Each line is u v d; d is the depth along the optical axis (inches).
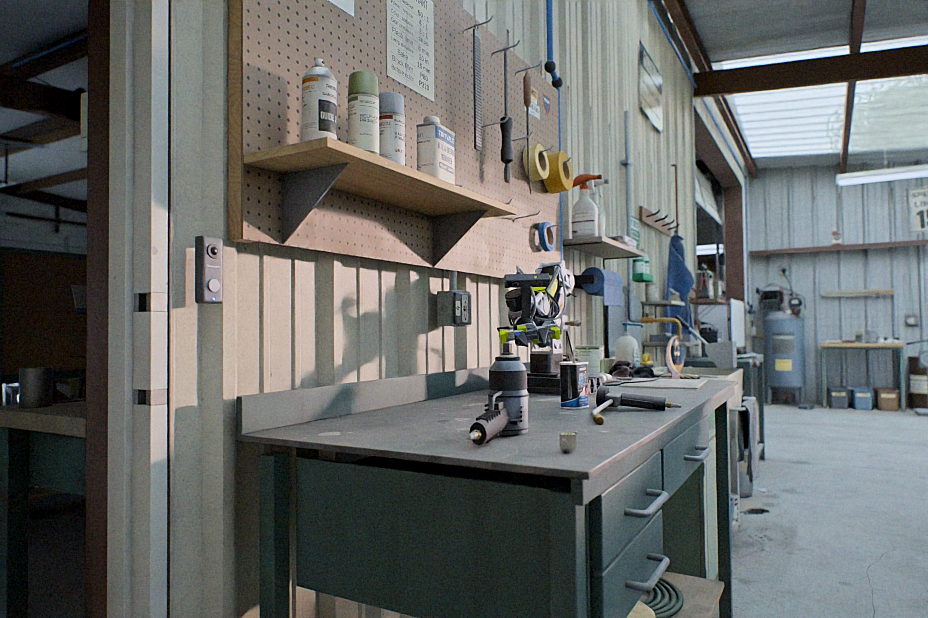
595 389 73.11
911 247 331.43
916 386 316.30
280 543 45.88
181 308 44.33
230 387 46.66
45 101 269.21
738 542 125.46
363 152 45.22
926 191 327.67
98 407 46.33
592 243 101.66
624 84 142.02
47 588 106.29
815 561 114.89
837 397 325.65
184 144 44.84
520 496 37.72
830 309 349.43
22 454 64.65
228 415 46.45
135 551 41.75
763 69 204.15
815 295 352.33
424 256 66.49
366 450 39.85
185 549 44.18
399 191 55.72
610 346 127.63
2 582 63.57
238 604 48.00
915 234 330.84
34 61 253.86
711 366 176.60
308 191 47.83
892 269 334.71
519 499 37.75
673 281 170.15
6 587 63.19
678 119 198.33
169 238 42.60
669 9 171.44
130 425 42.01
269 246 51.48
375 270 63.52
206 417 45.68
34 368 63.62
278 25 49.29
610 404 56.52
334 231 54.38
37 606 99.30
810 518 140.66
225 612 45.83
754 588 103.30
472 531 39.31
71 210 503.22
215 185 46.33
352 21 57.11
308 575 46.02
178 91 44.52
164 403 42.09
